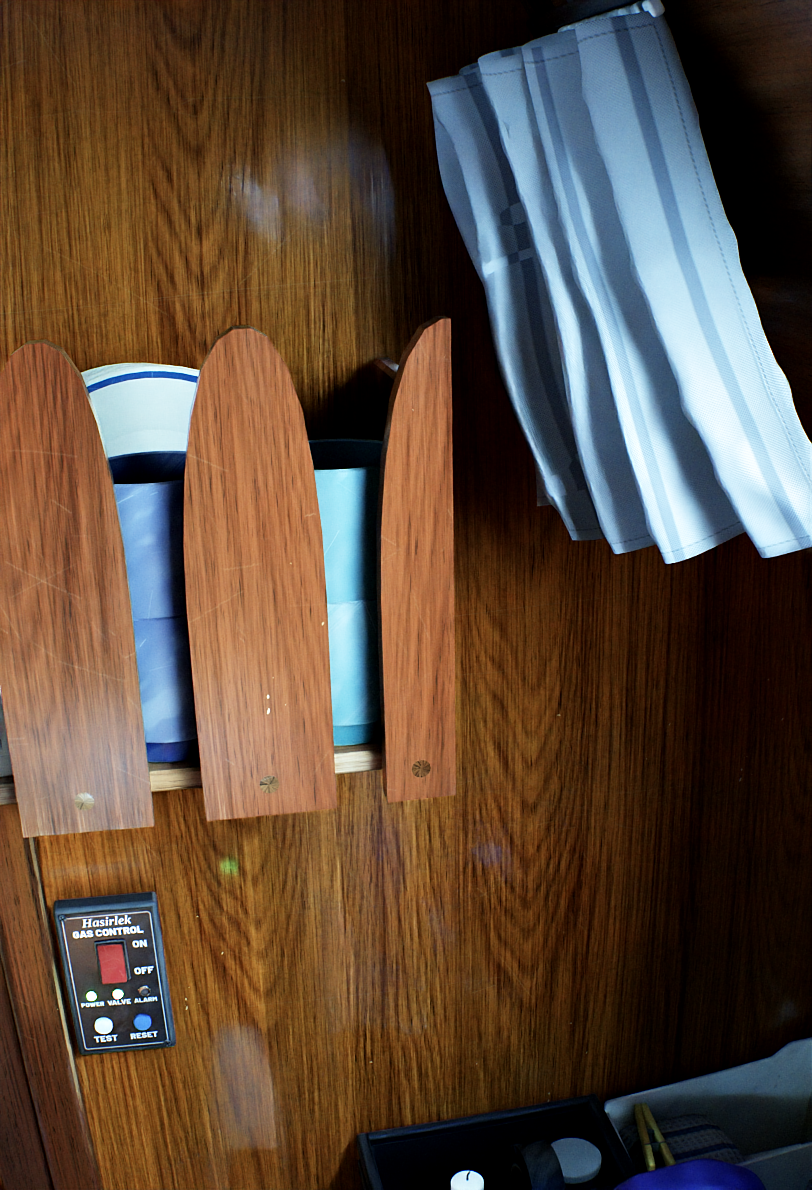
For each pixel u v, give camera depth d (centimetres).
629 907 92.2
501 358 65.5
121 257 70.9
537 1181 87.2
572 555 82.4
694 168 54.8
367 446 69.6
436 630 64.6
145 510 61.5
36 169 68.3
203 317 72.9
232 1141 92.0
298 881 85.9
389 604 63.7
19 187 68.4
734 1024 98.2
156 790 65.8
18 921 80.7
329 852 85.6
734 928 94.9
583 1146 93.5
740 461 57.2
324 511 63.5
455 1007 91.9
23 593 59.7
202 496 60.1
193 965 86.4
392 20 69.6
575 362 61.4
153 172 69.7
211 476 59.8
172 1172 92.0
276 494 60.8
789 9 47.3
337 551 64.2
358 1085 92.5
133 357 72.8
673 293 56.2
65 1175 88.1
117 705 62.4
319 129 70.8
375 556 65.0
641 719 87.3
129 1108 89.3
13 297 70.3
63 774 63.0
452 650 65.1
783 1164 88.8
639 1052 97.1
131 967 83.6
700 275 55.7
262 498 60.7
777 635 87.4
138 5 66.5
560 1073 96.1
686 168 54.9
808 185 56.4
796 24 47.7
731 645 86.9
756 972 96.9
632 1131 95.1
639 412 59.8
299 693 64.2
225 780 64.9
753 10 50.1
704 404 56.8
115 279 71.2
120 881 83.2
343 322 74.7
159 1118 90.1
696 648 86.4
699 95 60.9
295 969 88.1
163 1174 91.9
